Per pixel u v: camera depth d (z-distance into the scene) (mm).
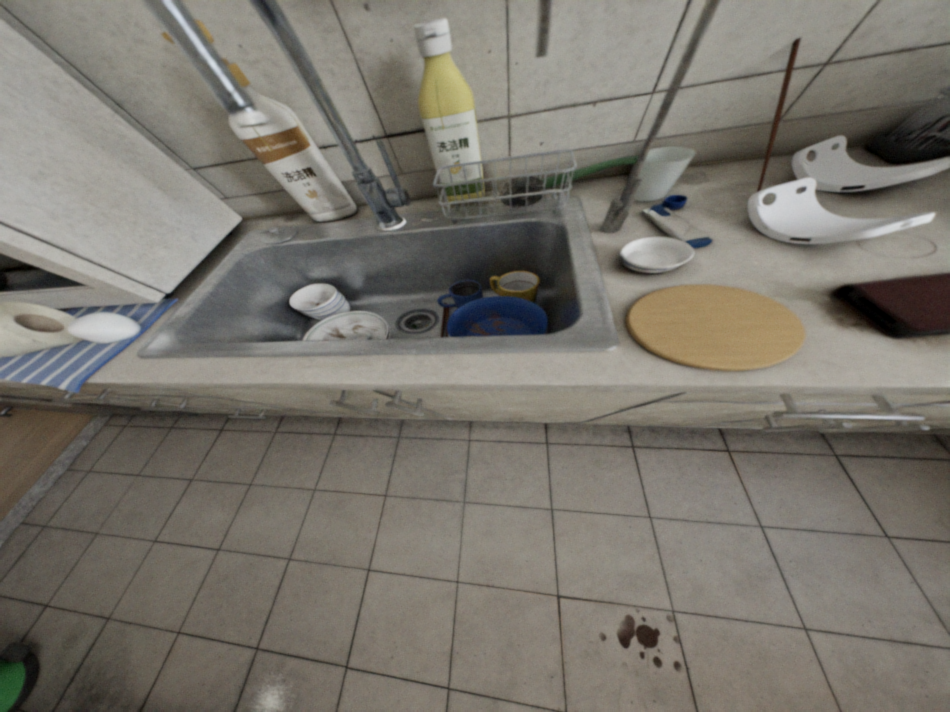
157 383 348
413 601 764
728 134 387
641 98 360
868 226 267
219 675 739
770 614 650
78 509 1079
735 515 761
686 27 298
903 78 330
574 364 266
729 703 588
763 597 667
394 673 691
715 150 408
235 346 354
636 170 291
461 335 501
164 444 1190
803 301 266
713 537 743
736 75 334
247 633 781
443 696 657
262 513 962
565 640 677
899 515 711
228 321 468
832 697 572
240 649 763
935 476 743
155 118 407
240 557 894
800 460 809
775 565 695
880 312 242
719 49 313
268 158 396
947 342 225
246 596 831
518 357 281
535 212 421
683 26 297
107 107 362
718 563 713
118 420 1309
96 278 353
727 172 406
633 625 673
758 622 646
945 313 221
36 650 836
